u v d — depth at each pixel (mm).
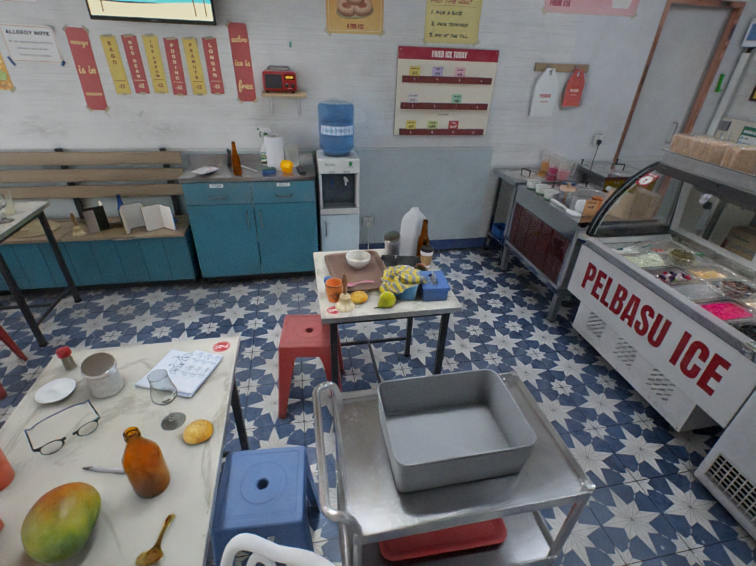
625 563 1552
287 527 1210
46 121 2728
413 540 1157
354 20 2777
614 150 3711
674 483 1850
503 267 3544
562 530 1065
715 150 2104
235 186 2786
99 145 2864
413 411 1167
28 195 2889
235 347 1428
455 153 3418
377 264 1994
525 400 1226
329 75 2924
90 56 2593
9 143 2751
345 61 2898
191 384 1246
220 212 2859
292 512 1226
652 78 3495
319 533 1602
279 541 1570
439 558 1121
